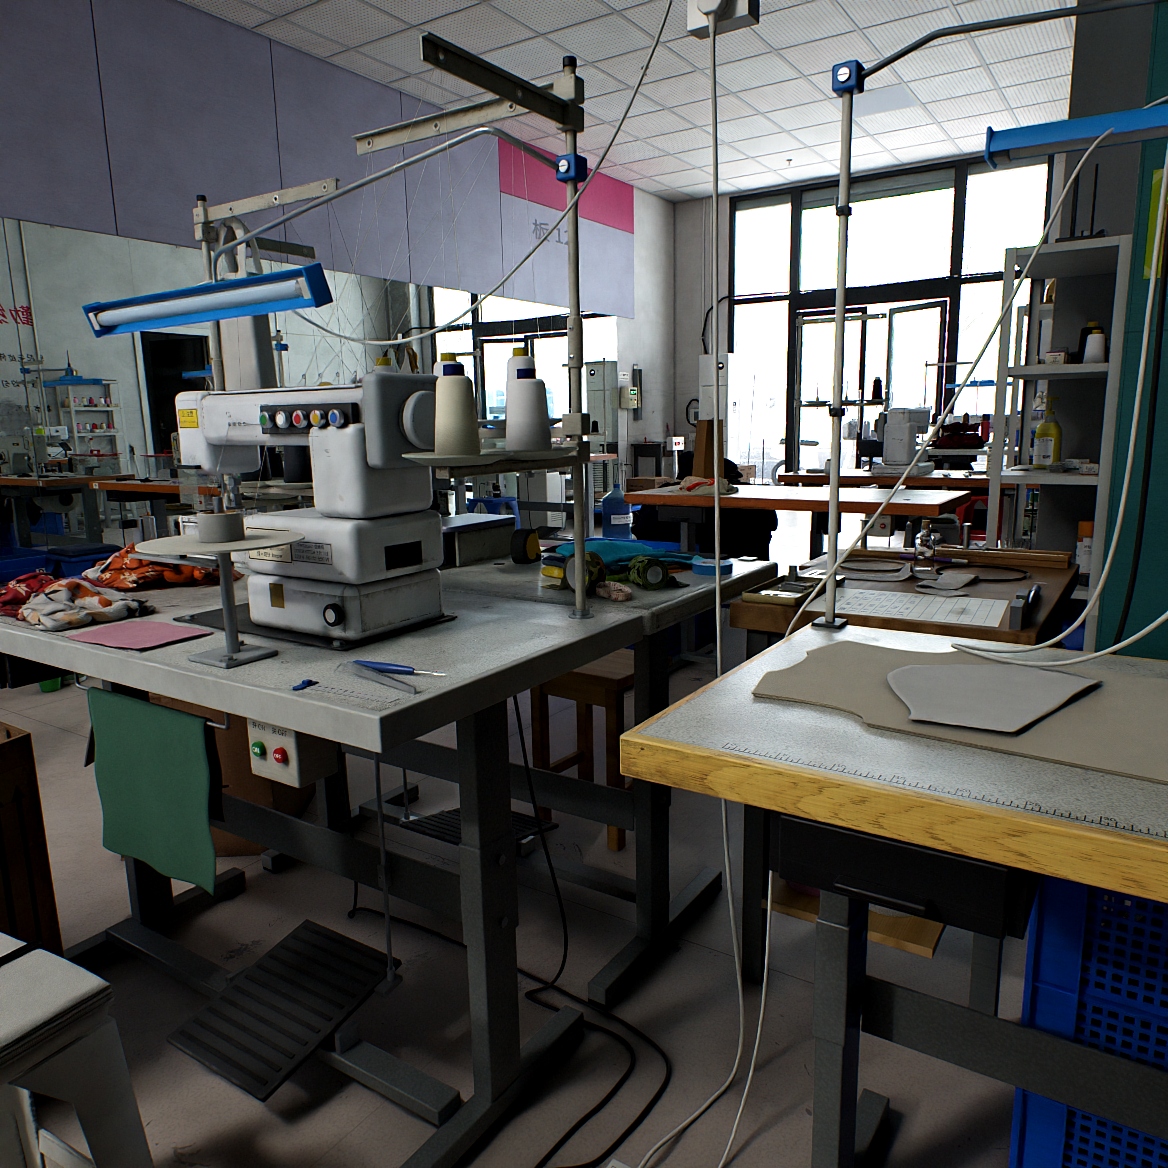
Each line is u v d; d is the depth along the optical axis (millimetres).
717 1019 1574
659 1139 1315
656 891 1735
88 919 1934
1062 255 2891
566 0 5504
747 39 6128
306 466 1844
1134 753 764
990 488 3040
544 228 8635
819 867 756
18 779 1341
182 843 1192
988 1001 1430
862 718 868
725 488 3376
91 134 5046
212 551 1027
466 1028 1564
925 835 698
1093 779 723
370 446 1149
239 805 1700
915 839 703
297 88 6159
